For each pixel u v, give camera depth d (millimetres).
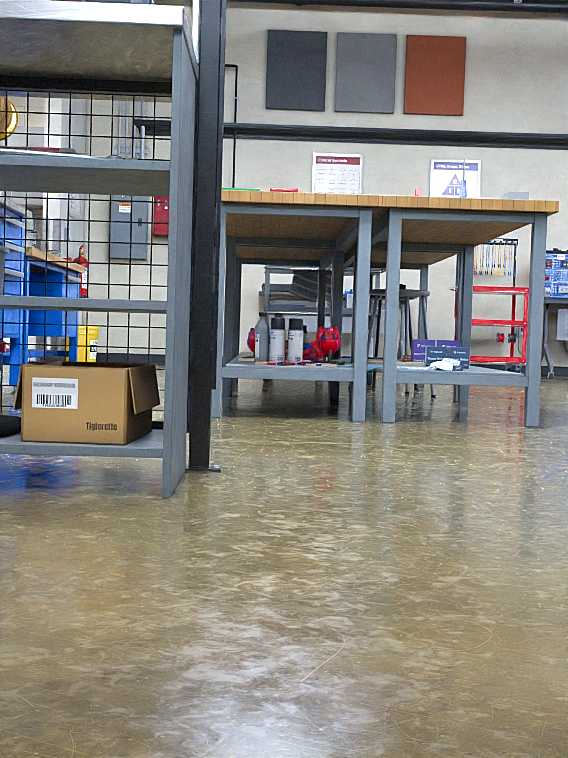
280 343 4347
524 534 1772
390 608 1259
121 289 10205
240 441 3151
